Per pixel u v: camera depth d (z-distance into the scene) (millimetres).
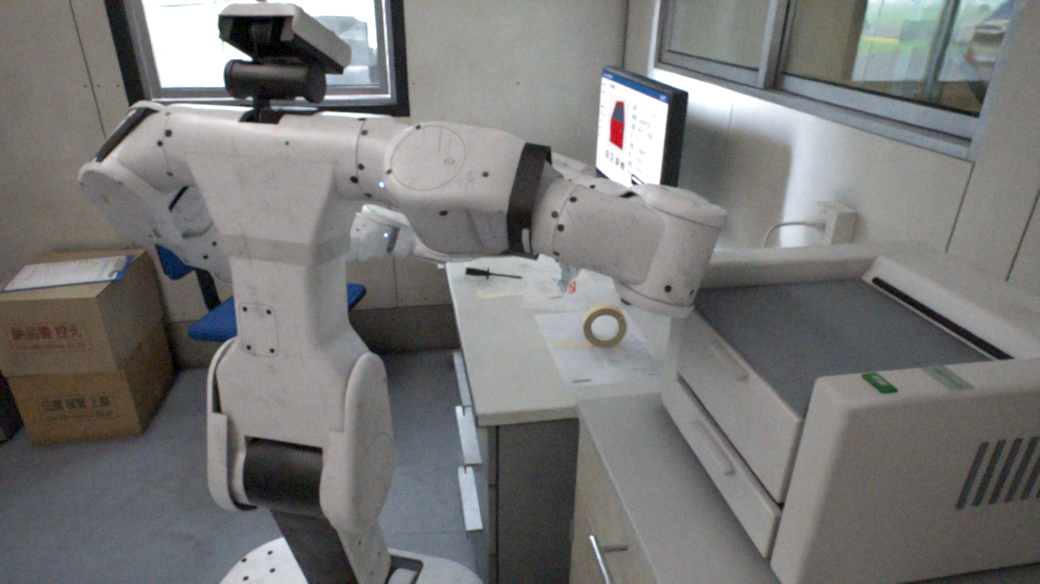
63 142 2151
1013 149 883
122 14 2028
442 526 1841
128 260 2204
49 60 2045
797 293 850
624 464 868
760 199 1518
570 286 1583
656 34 2055
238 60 777
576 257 691
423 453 2129
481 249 779
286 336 831
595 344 1313
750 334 745
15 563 1701
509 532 1244
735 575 705
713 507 798
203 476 2013
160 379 2390
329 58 775
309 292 808
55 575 1668
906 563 672
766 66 1480
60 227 2263
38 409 2082
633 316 1444
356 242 1314
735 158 1619
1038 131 847
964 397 583
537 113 2390
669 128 1487
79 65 2065
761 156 1502
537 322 1410
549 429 1155
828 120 1262
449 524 1848
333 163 744
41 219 2241
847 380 595
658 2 2022
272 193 771
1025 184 870
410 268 2561
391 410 2344
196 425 2246
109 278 2066
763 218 1511
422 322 2672
